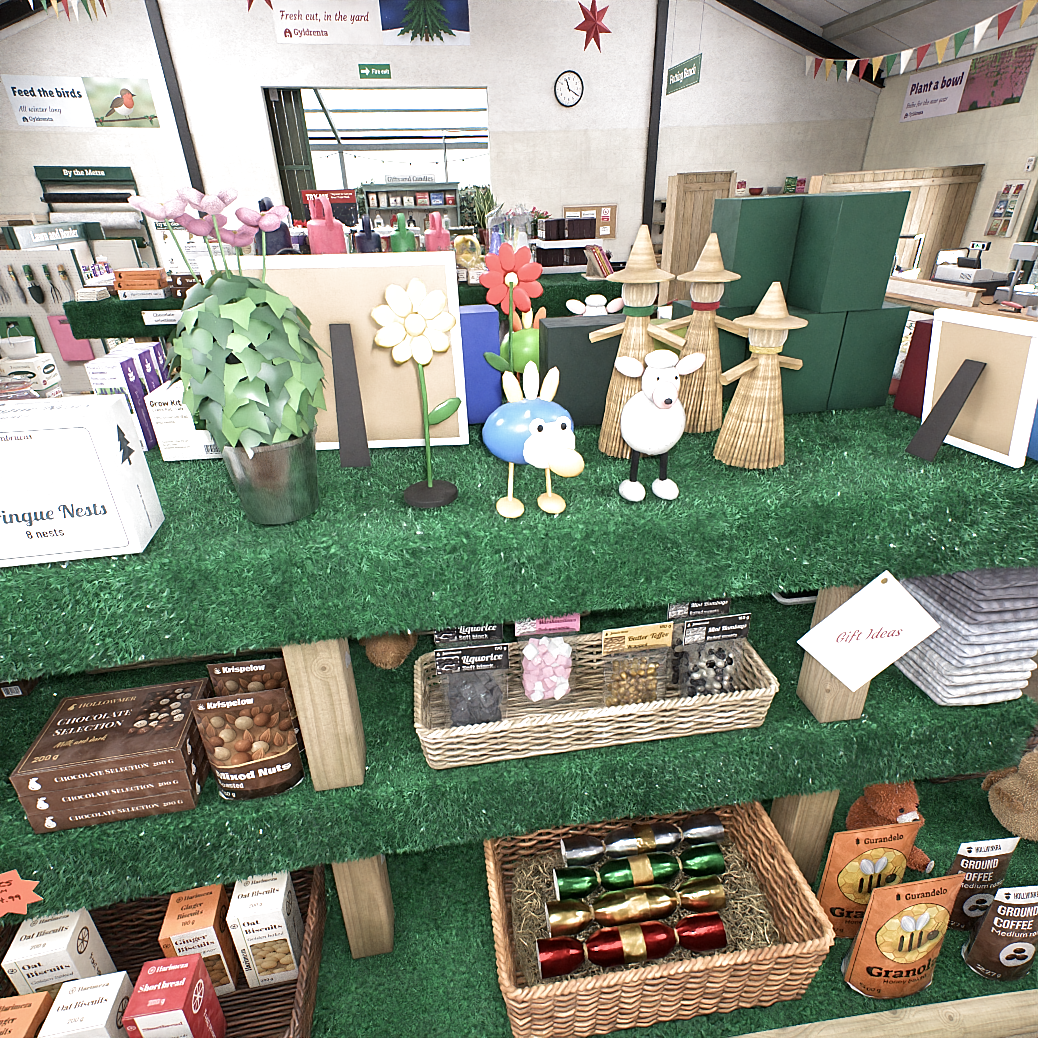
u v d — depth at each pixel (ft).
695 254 25.166
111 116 26.788
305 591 2.458
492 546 2.507
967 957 3.549
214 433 2.358
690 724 3.207
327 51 26.812
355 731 2.934
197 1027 3.027
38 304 19.084
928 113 27.821
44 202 27.337
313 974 3.336
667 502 2.677
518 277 3.002
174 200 2.136
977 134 25.632
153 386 3.437
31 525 2.272
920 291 16.737
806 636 2.919
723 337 3.725
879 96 30.514
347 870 3.306
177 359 2.386
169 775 2.872
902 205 3.178
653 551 2.626
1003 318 2.691
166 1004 2.908
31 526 2.274
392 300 2.360
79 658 2.464
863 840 3.437
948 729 3.389
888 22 26.757
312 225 8.895
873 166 31.150
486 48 27.524
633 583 2.688
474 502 2.727
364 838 3.131
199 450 3.209
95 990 2.990
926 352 3.379
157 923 3.654
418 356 2.478
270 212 2.175
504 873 3.914
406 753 3.233
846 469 2.928
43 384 16.301
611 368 3.412
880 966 3.337
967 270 16.412
